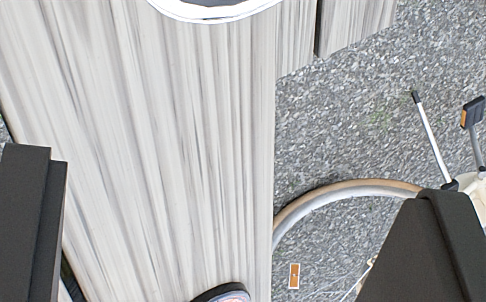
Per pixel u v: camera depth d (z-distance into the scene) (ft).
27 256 0.228
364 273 6.532
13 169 0.254
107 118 1.127
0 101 0.990
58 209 0.251
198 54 1.133
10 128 1.043
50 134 1.084
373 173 7.983
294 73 5.862
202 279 1.697
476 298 0.254
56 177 0.262
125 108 1.133
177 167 1.321
